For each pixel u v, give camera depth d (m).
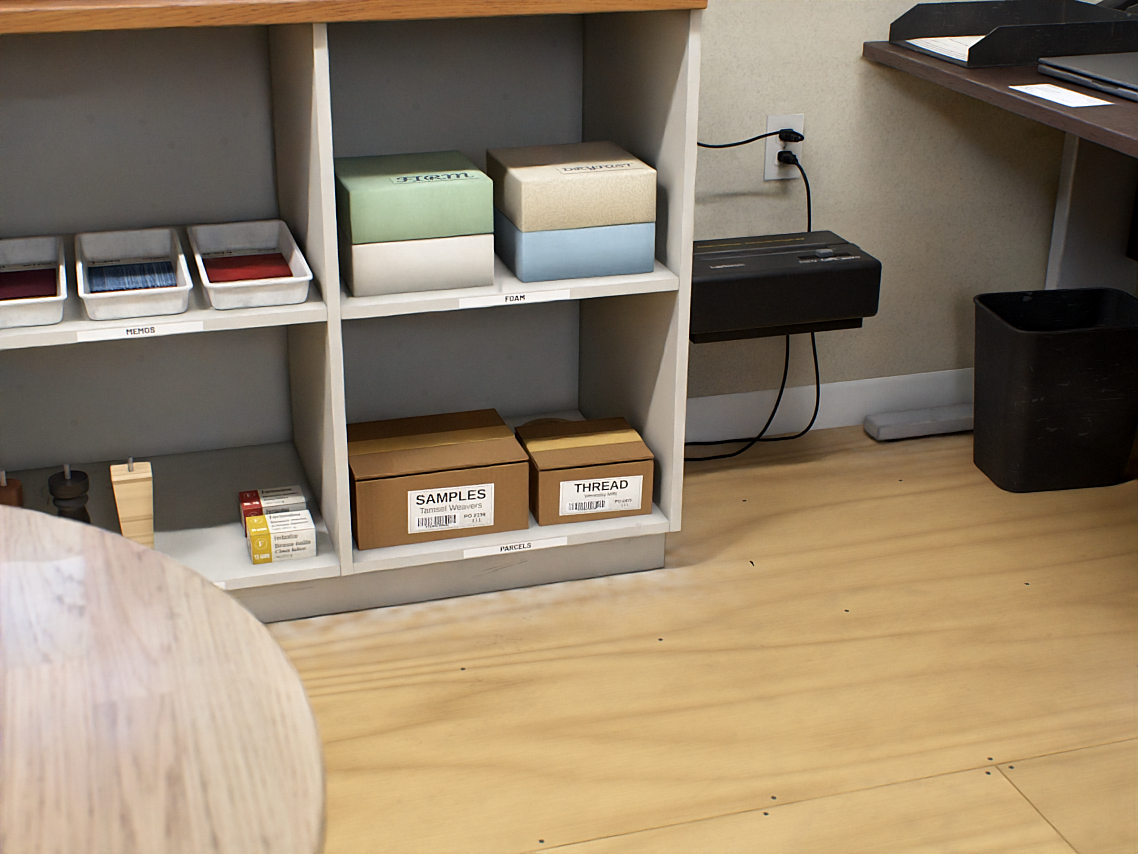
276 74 2.402
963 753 2.052
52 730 0.779
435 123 2.577
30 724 0.783
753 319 2.555
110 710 0.795
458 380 2.761
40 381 2.545
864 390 3.033
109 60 2.392
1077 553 2.572
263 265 2.286
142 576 0.925
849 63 2.775
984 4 2.758
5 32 1.878
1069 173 2.885
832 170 2.844
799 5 2.706
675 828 1.903
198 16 1.935
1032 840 1.889
